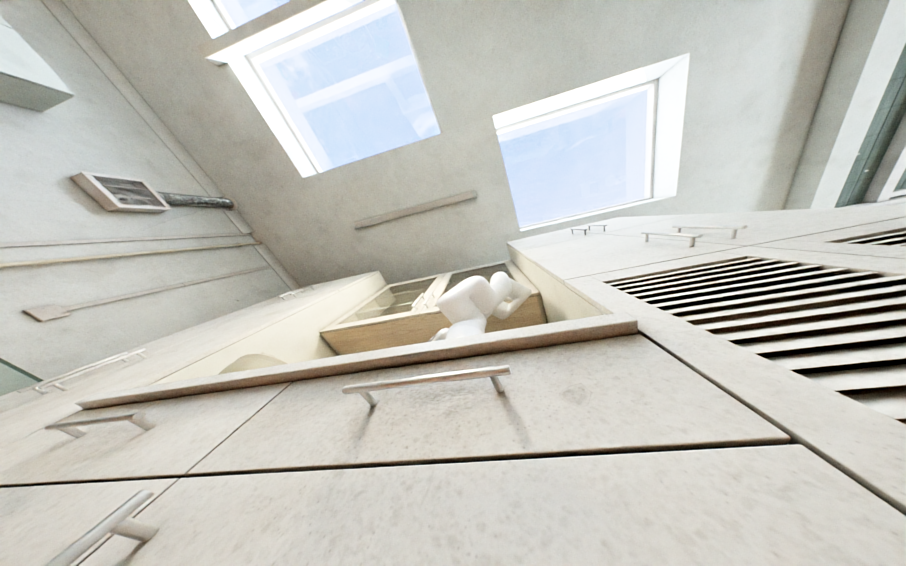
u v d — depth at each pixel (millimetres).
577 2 1299
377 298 1593
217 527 171
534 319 958
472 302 605
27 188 1133
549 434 181
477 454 179
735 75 1418
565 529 126
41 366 1029
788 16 1283
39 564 176
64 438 359
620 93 1670
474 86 1511
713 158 1646
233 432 278
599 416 186
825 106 1439
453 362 311
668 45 1367
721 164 1662
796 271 488
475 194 1814
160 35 1465
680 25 1323
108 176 1332
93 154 1375
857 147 1453
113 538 182
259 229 2117
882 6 1167
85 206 1286
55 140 1259
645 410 182
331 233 2100
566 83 1479
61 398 557
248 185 1918
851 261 323
